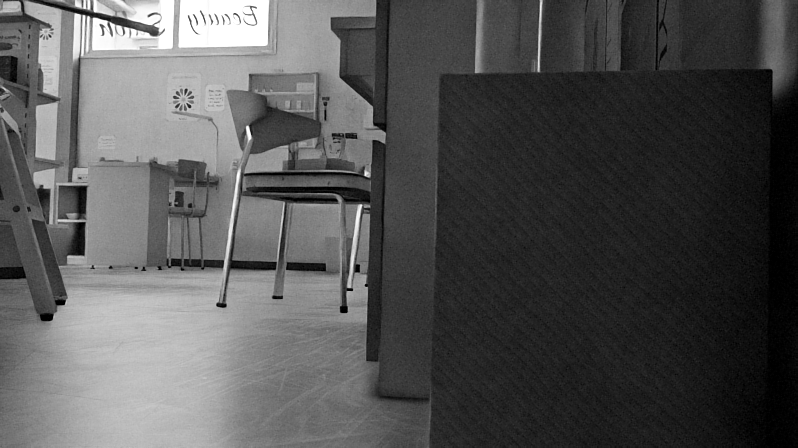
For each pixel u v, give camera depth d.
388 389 1.090
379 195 1.104
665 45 0.528
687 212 0.384
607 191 0.392
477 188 0.403
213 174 6.480
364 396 1.086
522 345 0.396
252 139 2.539
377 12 1.114
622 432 0.386
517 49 0.443
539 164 0.398
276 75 6.402
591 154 0.394
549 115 0.398
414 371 1.085
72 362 1.311
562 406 0.392
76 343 1.550
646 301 0.386
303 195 2.490
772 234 0.417
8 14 3.867
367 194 2.607
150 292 3.138
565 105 0.397
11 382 1.115
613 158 0.392
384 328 1.095
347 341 1.706
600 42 0.629
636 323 0.387
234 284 3.920
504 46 0.438
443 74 0.409
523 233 0.398
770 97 0.379
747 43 0.476
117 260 5.332
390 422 0.929
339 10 6.334
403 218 1.095
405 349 1.088
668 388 0.383
